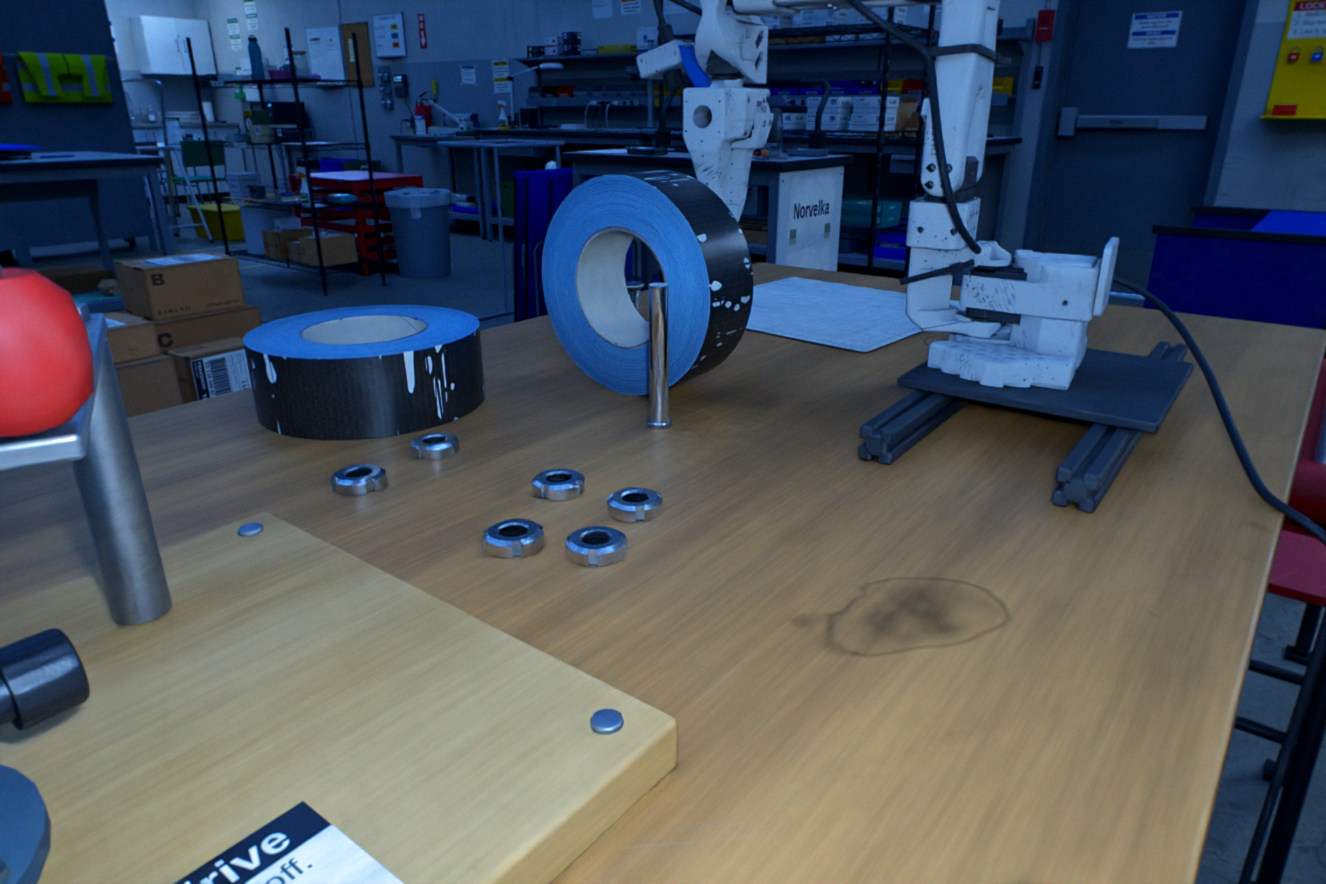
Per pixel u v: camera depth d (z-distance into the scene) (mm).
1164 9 4844
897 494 441
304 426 511
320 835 211
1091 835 234
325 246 5351
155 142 7821
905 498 437
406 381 512
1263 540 394
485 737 244
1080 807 244
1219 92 4801
